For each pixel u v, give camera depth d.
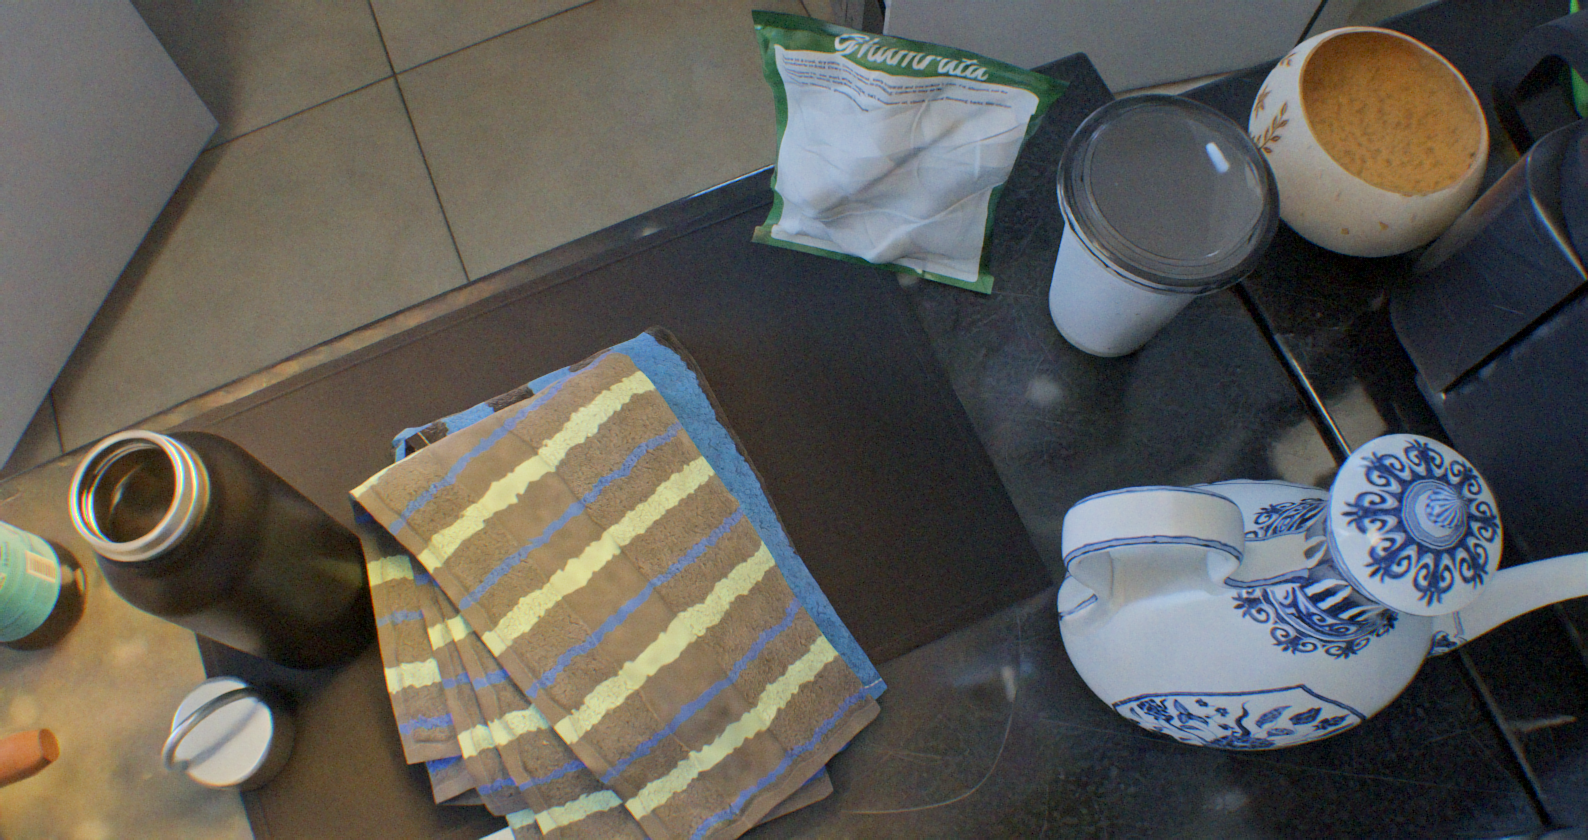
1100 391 0.636
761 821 0.537
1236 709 0.459
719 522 0.548
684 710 0.515
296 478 0.600
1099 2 1.492
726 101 1.702
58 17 1.230
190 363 1.533
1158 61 1.662
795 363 0.632
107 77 1.343
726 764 0.526
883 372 0.632
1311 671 0.436
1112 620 0.478
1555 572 0.415
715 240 0.656
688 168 1.660
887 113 0.520
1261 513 0.449
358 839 0.540
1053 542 0.607
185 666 0.567
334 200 1.626
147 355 1.535
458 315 0.635
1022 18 1.484
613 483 0.539
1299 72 0.610
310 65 1.705
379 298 1.576
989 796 0.562
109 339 1.541
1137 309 0.562
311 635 0.511
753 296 0.645
